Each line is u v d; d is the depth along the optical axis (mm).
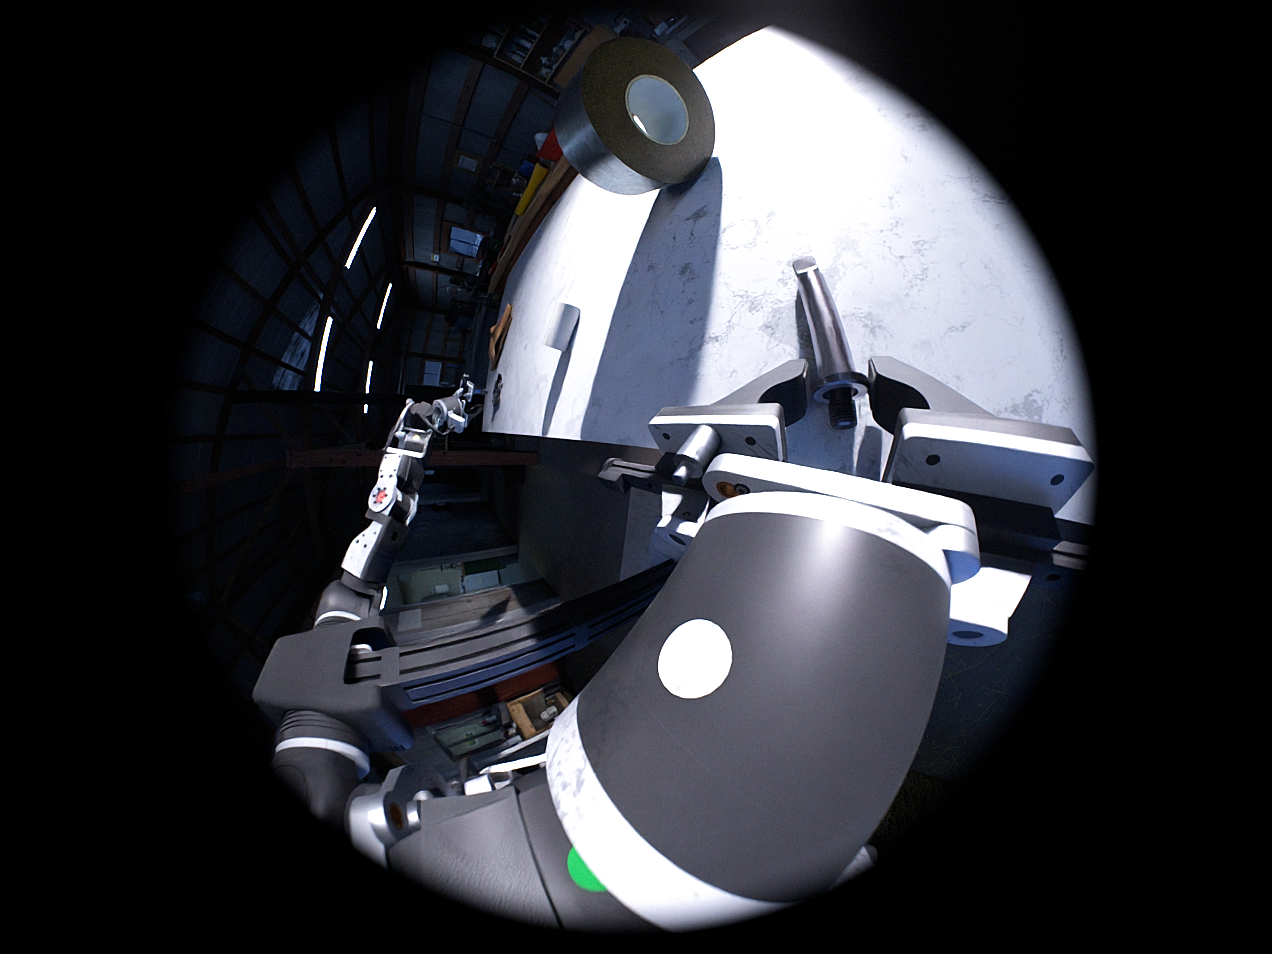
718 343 134
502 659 232
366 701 87
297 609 798
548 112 911
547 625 305
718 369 135
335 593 177
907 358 59
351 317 2559
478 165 1458
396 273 3270
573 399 269
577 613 342
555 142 296
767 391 79
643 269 179
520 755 652
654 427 78
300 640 88
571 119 64
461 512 4244
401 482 320
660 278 165
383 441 1498
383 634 193
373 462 1356
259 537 1319
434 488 5735
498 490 4140
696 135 86
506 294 700
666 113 73
